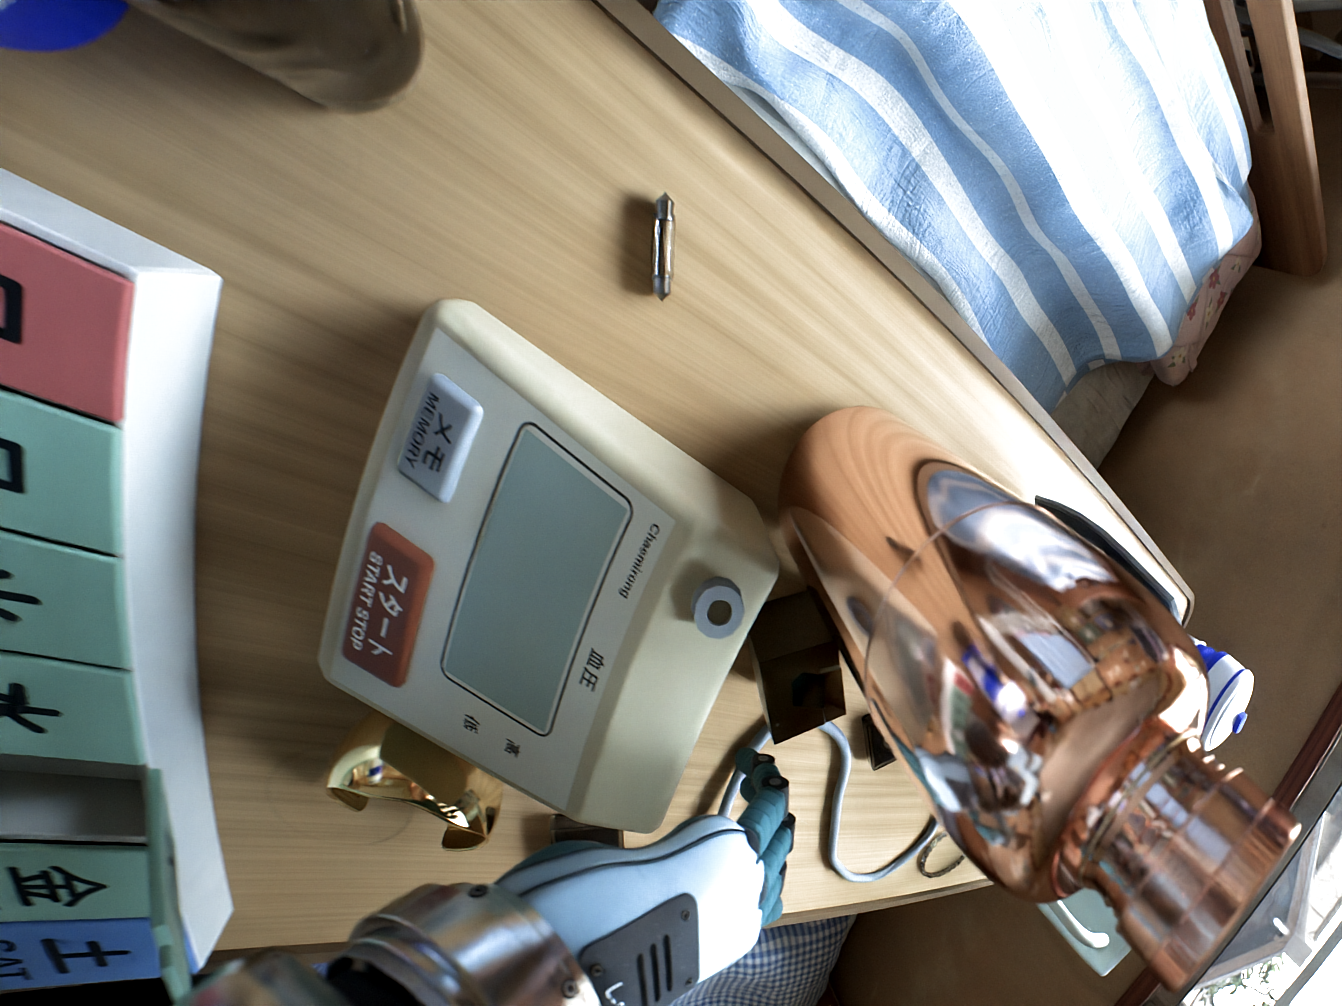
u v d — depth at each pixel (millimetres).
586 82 69
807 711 210
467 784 108
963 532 114
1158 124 413
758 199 124
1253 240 661
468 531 79
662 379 133
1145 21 306
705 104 94
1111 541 261
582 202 85
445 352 62
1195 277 595
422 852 110
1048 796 86
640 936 89
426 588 74
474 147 57
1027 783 87
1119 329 624
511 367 75
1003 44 276
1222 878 79
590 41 63
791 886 315
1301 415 776
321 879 77
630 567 111
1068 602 98
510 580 90
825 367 179
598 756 120
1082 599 99
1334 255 779
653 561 114
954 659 97
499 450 79
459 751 90
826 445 162
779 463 185
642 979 88
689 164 102
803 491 158
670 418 142
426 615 76
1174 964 81
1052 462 305
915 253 448
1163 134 423
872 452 149
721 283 131
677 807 217
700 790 225
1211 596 815
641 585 114
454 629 82
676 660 131
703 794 227
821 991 889
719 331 140
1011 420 265
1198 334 702
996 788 89
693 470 141
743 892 132
